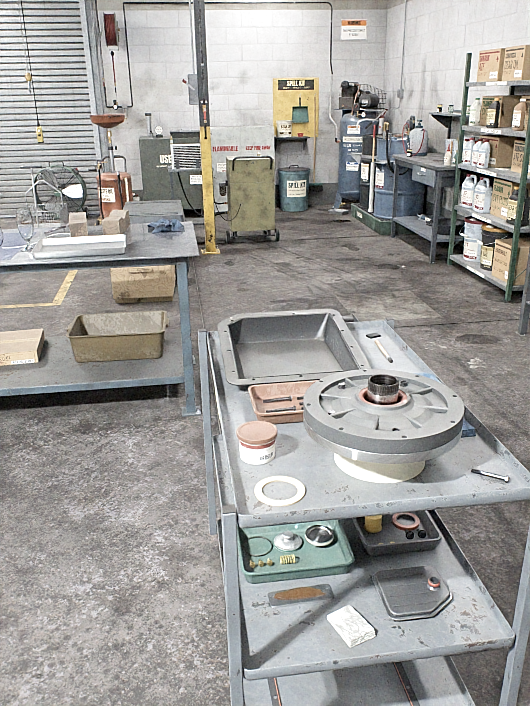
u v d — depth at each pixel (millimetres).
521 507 2590
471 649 1309
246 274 5960
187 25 8399
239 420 1489
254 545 1628
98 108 8617
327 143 9198
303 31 8613
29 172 8753
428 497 1152
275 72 8755
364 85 8973
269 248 6926
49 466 2939
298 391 1598
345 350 1768
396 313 4849
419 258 6404
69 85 8424
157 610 2109
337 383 1371
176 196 8544
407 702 1583
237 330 1917
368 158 7911
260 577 1492
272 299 5231
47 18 8109
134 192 9088
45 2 8055
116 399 3571
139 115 8724
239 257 6575
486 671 1867
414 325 4599
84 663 1918
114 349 3476
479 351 4125
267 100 8875
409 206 7423
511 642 1318
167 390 3667
